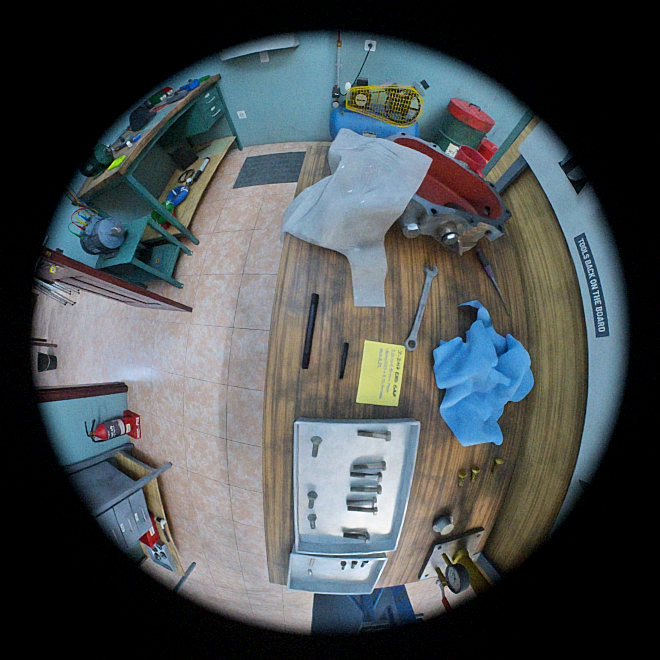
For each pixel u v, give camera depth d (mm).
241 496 1001
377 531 250
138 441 1029
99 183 406
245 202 1309
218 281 1210
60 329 1157
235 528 951
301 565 234
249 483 1020
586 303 155
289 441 281
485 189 250
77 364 1102
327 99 964
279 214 1285
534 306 297
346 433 281
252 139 1355
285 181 1333
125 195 801
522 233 308
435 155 261
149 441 1035
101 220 535
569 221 162
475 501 256
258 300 1190
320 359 300
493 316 311
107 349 1134
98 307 1192
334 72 710
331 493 265
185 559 840
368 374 296
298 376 296
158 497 790
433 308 312
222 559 878
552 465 180
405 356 301
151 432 1048
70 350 1121
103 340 1145
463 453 275
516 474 259
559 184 156
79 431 576
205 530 930
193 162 1180
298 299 313
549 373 246
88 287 594
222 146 1207
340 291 315
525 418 287
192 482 1002
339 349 302
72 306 1200
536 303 291
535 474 211
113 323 1168
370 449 277
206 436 1062
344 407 290
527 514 182
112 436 777
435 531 240
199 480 1008
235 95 834
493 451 273
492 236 243
